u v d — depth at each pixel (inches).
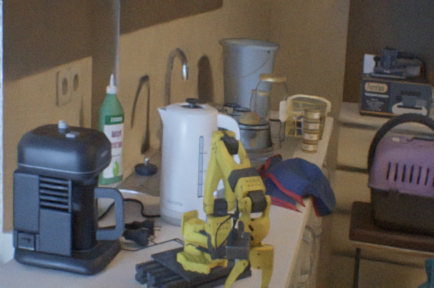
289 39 220.30
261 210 55.70
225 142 58.60
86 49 88.88
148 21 101.06
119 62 90.67
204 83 138.90
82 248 65.13
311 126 109.40
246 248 52.65
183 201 76.13
